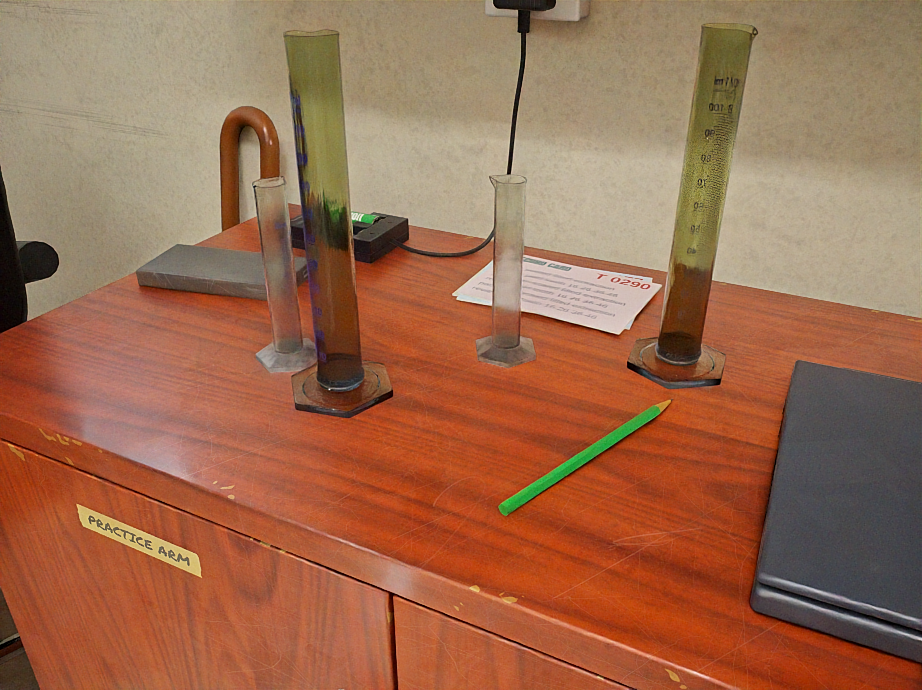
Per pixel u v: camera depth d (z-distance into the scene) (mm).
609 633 363
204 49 878
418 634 425
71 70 986
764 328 630
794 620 362
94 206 1079
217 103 904
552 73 714
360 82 807
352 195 874
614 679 368
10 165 1123
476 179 796
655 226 733
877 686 338
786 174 662
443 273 724
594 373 568
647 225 736
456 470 469
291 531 432
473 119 769
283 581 461
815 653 353
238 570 478
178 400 535
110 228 1084
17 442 529
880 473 425
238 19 841
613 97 699
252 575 473
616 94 696
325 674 485
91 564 563
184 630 543
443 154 800
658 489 454
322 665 482
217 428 506
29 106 1050
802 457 437
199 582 505
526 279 701
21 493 564
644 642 358
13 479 560
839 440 451
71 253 1148
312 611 461
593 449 476
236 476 463
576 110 719
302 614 467
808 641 359
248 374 565
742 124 660
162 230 1039
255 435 499
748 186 680
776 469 430
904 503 403
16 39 1006
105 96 979
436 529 424
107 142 1013
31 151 1089
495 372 569
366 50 788
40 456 528
